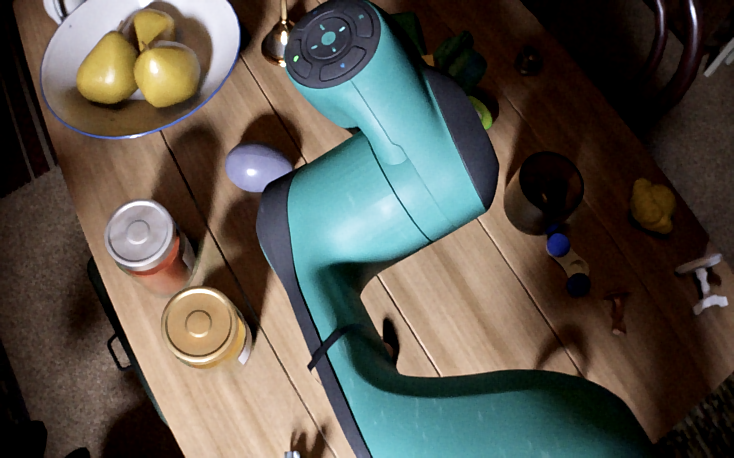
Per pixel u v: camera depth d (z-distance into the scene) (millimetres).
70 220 1434
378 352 343
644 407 603
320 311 351
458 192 368
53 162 1492
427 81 378
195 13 722
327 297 357
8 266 1372
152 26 677
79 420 1243
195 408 577
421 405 271
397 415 278
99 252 634
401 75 358
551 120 741
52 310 1339
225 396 584
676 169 1616
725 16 1542
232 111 715
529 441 225
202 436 566
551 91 760
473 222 677
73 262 1391
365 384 303
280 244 388
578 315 641
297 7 788
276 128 709
